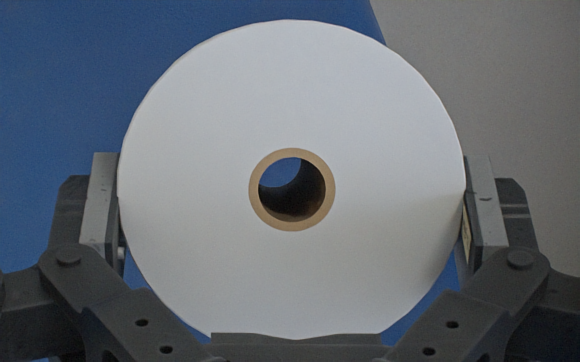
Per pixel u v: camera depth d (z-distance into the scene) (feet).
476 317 0.944
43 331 1.022
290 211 1.161
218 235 1.093
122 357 0.930
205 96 1.085
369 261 1.096
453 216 1.095
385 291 1.098
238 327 1.098
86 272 1.011
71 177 1.133
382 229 1.095
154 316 0.946
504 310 0.951
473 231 1.053
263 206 1.112
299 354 0.946
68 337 1.031
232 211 1.092
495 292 0.991
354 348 0.951
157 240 1.092
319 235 1.094
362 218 1.094
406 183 1.093
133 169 1.088
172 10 2.234
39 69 2.232
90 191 1.095
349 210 1.093
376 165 1.091
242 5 2.222
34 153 2.190
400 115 1.089
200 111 1.086
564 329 1.008
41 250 2.141
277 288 1.097
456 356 0.913
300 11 2.206
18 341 1.020
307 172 1.269
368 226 1.094
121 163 1.088
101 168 1.119
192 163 1.089
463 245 1.101
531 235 1.071
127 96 2.199
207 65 1.083
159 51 2.216
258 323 1.098
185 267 1.094
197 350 0.919
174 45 2.216
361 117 1.088
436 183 1.093
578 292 1.017
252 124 1.087
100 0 2.255
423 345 0.922
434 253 1.097
